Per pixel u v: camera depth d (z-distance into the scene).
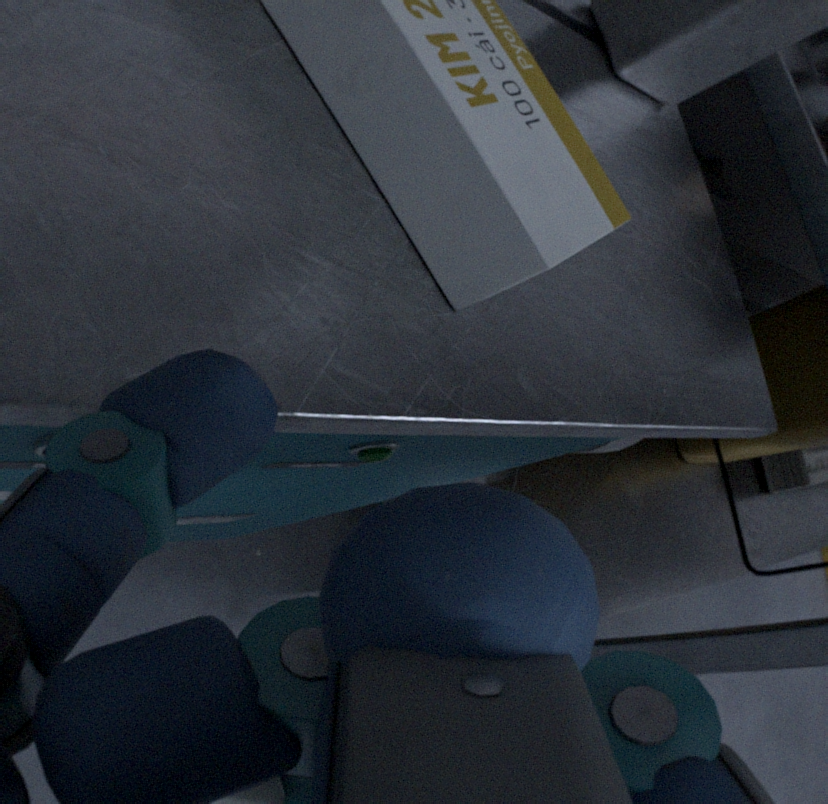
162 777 0.055
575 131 0.296
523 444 0.470
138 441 0.084
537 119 0.279
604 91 0.439
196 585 1.013
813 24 0.409
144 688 0.058
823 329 1.288
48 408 0.177
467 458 0.495
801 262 2.009
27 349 0.176
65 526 0.072
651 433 0.366
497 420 0.282
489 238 0.260
